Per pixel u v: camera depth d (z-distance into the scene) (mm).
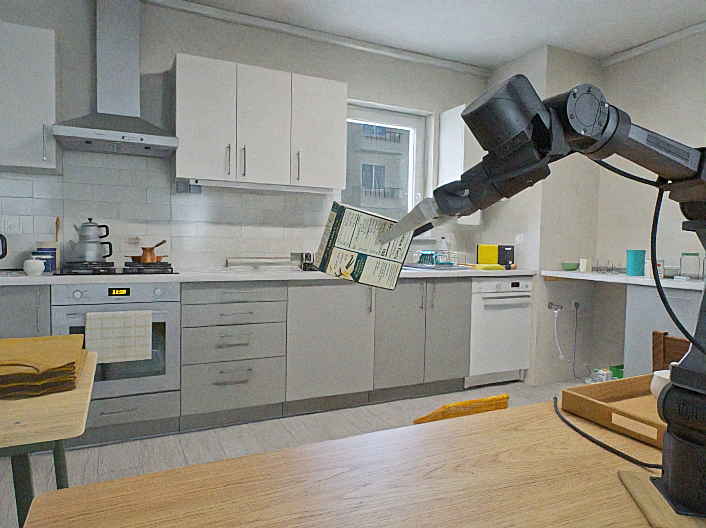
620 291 3742
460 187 486
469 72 4036
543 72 3605
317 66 3472
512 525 593
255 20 3206
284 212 3413
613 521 606
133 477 693
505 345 3613
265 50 3301
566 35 3410
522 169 466
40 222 2773
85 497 637
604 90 3860
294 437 2642
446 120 3871
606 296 3850
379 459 765
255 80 2954
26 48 2436
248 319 2739
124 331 2404
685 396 632
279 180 3054
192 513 605
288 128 3062
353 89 3607
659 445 825
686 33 3249
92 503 623
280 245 3413
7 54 2403
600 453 803
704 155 579
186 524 582
